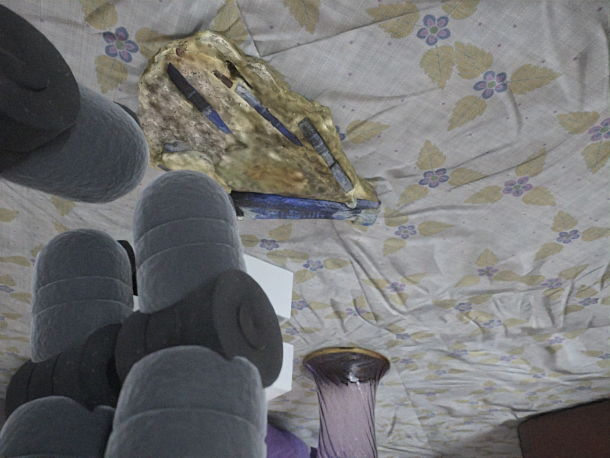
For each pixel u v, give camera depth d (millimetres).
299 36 140
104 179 90
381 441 532
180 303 73
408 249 227
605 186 184
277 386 205
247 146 160
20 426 74
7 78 69
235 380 65
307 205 182
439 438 509
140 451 56
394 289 258
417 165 181
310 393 405
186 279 74
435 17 133
